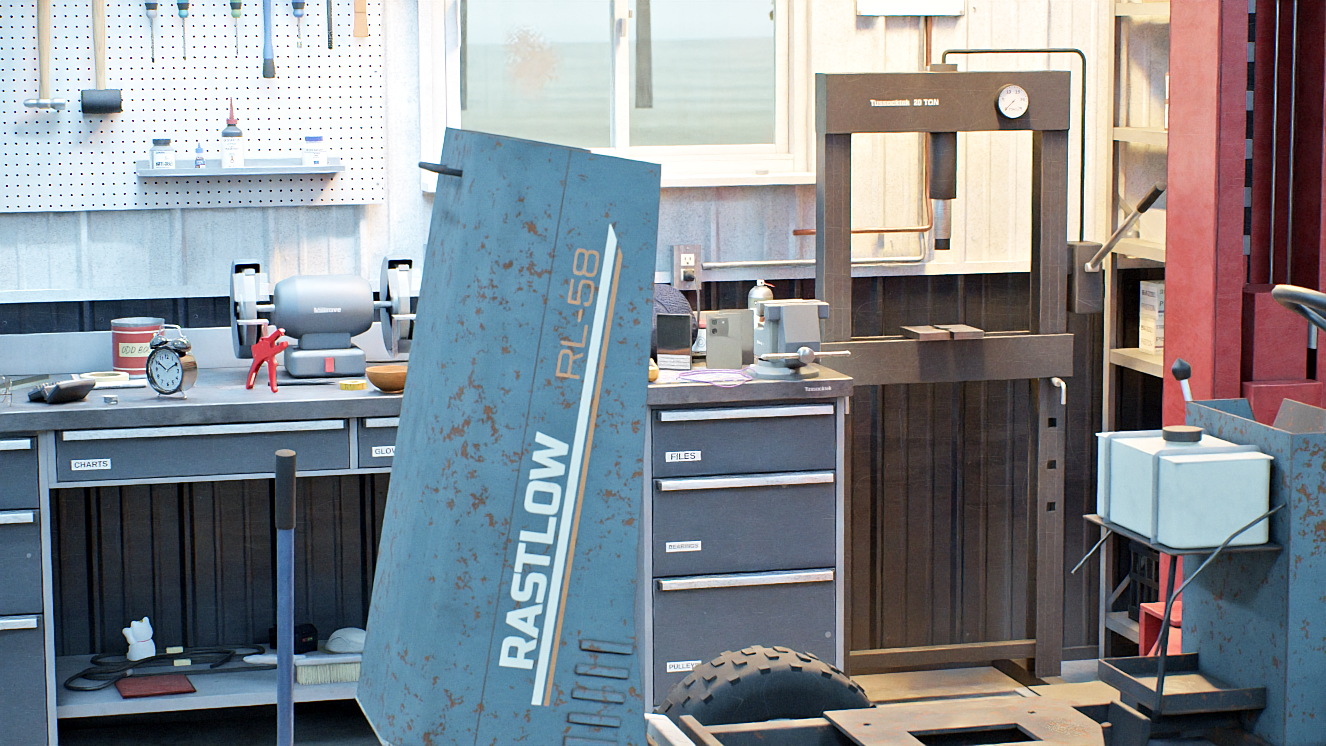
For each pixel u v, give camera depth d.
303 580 6.847
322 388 6.307
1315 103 5.548
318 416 6.129
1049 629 6.986
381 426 6.175
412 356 3.628
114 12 6.519
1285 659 3.731
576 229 3.368
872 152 7.082
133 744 6.587
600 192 3.370
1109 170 7.215
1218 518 3.711
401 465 3.596
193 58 6.579
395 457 3.648
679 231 6.980
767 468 6.450
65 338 6.586
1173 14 5.513
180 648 6.707
